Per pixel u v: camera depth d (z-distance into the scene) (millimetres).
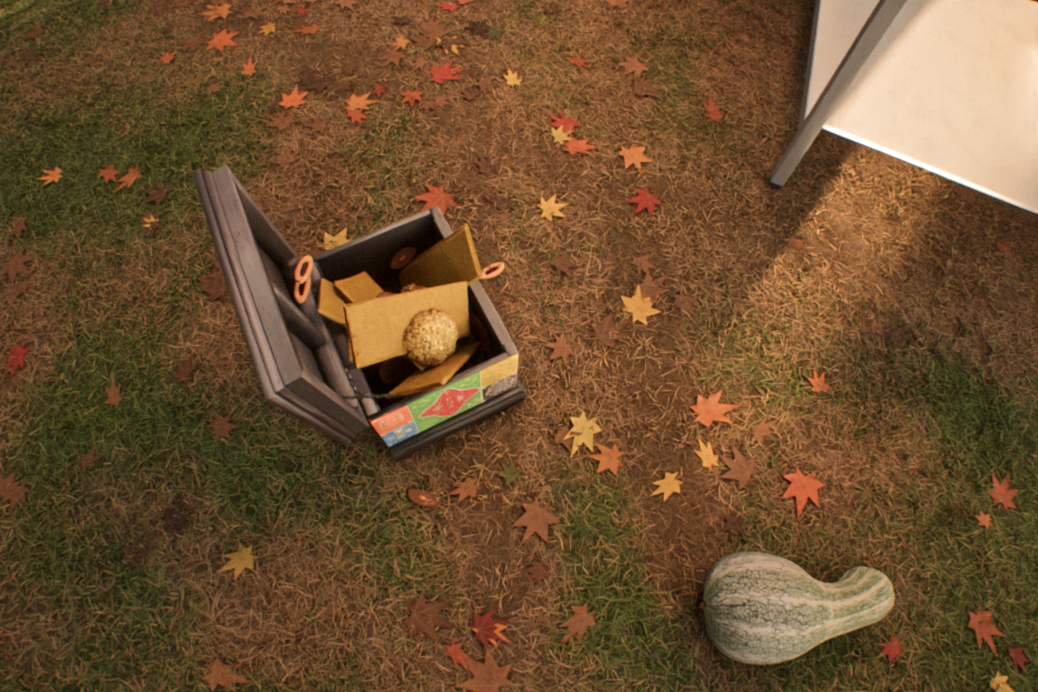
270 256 1005
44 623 1026
